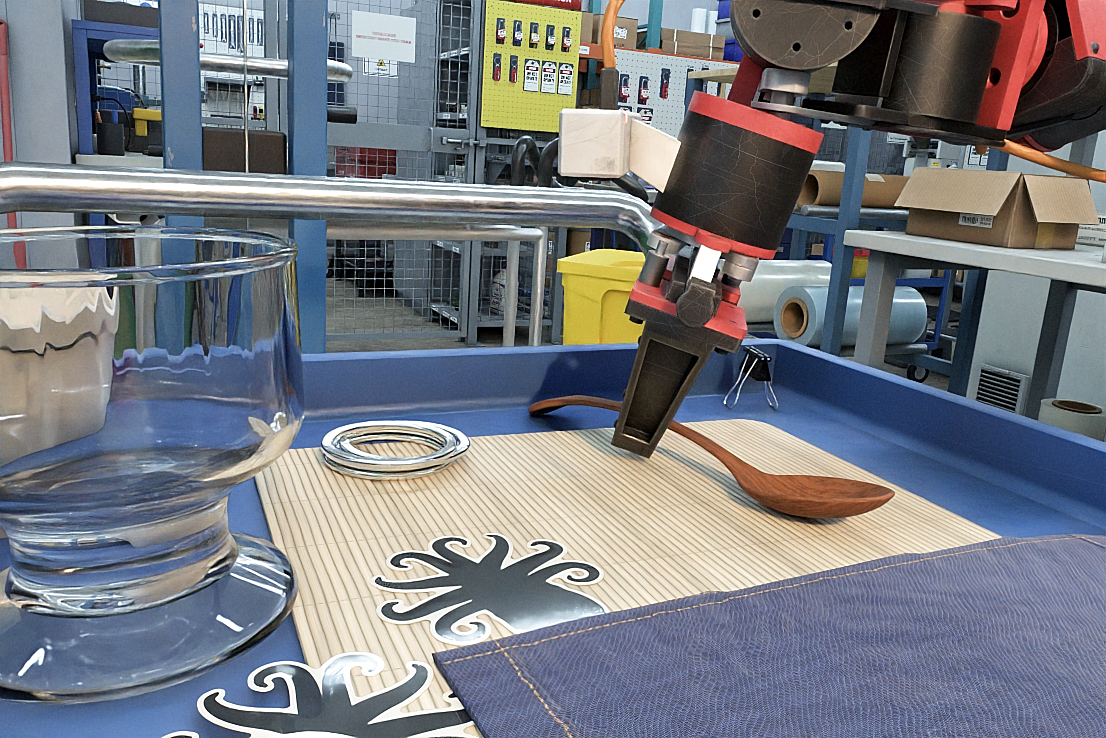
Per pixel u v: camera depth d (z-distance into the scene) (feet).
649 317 1.112
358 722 0.669
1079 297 9.459
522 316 16.481
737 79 1.281
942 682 0.759
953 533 1.109
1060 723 0.712
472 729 0.672
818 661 0.779
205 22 20.672
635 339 9.577
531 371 1.576
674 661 0.764
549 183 5.868
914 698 0.733
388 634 0.795
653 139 1.197
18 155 8.743
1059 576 0.981
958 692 0.746
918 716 0.709
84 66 9.008
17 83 8.600
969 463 1.389
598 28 21.397
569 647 0.773
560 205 1.849
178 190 1.537
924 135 1.293
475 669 0.729
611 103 1.258
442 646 0.782
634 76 12.933
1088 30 1.275
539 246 5.957
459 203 1.754
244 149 3.493
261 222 5.340
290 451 1.243
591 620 0.818
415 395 1.494
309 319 3.627
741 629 0.824
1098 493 1.209
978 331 10.350
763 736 0.671
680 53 22.289
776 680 0.746
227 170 3.485
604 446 1.355
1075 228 5.639
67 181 1.466
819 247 22.728
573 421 1.508
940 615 0.876
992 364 10.200
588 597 0.882
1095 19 1.292
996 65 1.315
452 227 5.619
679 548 1.013
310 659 0.749
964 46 1.217
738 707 0.705
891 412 1.534
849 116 1.214
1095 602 0.926
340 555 0.941
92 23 8.950
